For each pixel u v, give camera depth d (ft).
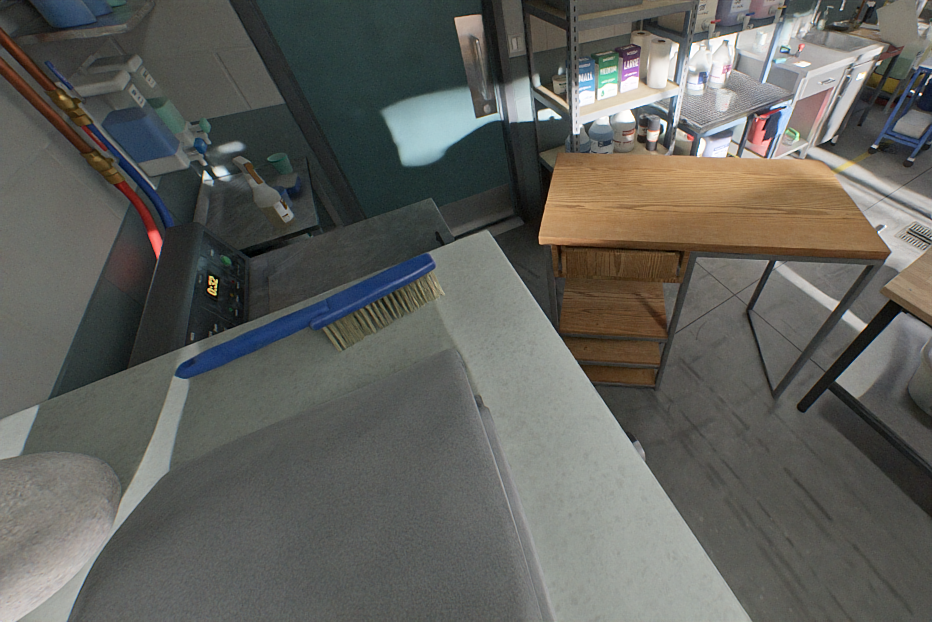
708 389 5.849
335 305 1.555
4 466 0.998
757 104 7.934
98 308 2.676
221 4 4.261
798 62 8.442
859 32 10.348
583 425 1.391
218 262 3.383
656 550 1.127
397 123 6.332
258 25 4.509
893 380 4.936
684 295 4.229
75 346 2.399
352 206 6.359
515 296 1.835
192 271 3.033
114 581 0.876
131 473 1.285
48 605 1.048
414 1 5.505
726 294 7.215
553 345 1.636
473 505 0.985
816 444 5.262
